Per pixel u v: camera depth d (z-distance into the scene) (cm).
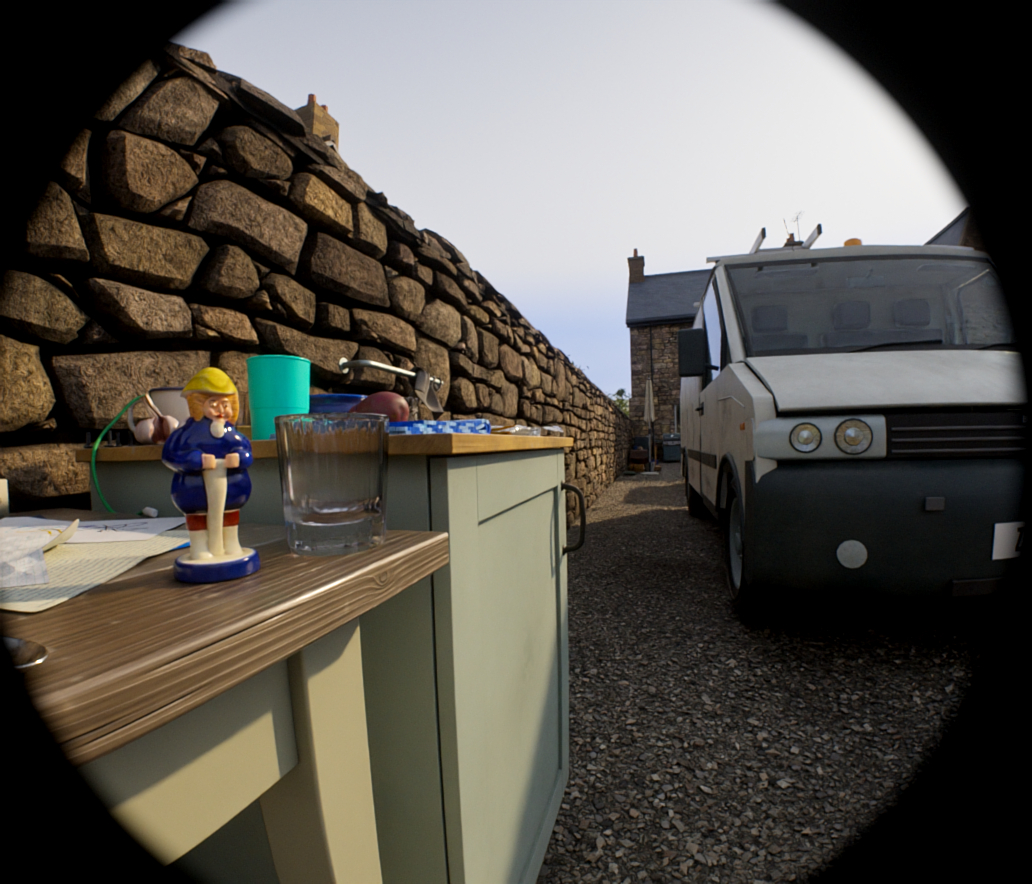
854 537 132.6
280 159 99.9
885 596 130.6
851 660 152.5
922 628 170.8
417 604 41.4
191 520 22.9
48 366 60.0
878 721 114.5
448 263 189.2
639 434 1777.5
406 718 42.2
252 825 50.3
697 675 155.4
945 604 190.1
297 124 102.2
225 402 23.7
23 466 53.5
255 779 24.1
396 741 42.7
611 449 924.1
